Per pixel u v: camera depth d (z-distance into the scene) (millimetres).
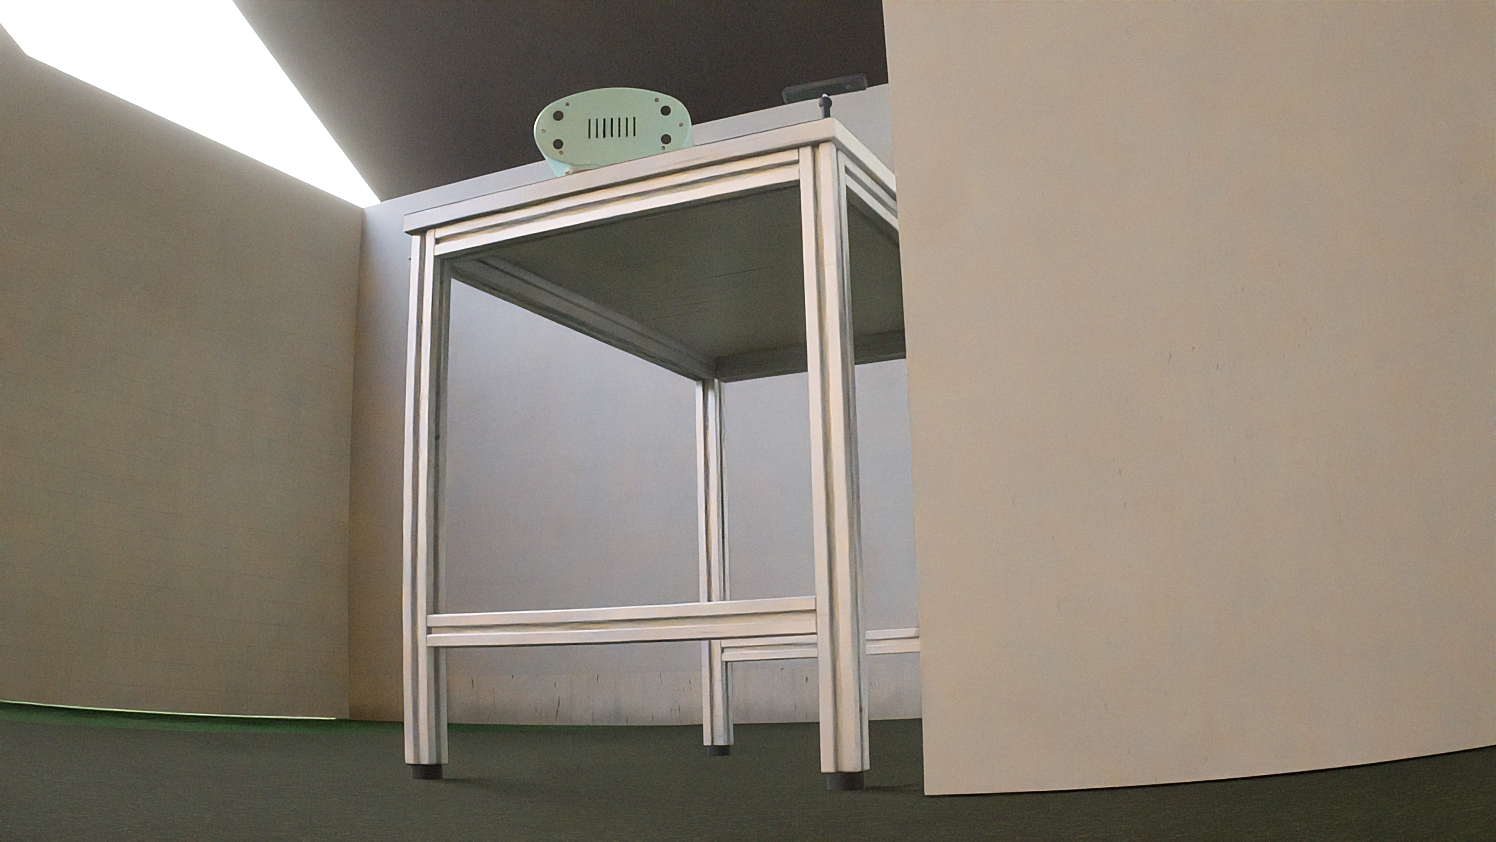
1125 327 1297
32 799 955
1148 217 1307
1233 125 1285
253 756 2094
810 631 1509
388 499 6746
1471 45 1184
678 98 6582
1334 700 1137
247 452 6212
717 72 6412
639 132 1771
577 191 1757
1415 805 762
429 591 1754
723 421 2631
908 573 5511
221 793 1259
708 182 1695
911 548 5527
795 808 1231
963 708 1291
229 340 6183
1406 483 1147
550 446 6378
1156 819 914
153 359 5706
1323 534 1174
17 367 4949
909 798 1290
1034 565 1290
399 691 6492
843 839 941
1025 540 1299
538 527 6319
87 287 5365
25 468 4932
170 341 5817
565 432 6357
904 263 1411
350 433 6939
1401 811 746
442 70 6675
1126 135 1333
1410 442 1153
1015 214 1369
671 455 6089
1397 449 1157
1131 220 1314
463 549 6482
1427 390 1154
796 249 2016
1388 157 1209
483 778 1748
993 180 1386
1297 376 1213
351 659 6662
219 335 6123
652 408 6179
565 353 6445
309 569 6507
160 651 5501
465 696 6316
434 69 6677
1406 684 1109
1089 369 1305
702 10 6134
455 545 6507
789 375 5918
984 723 1279
